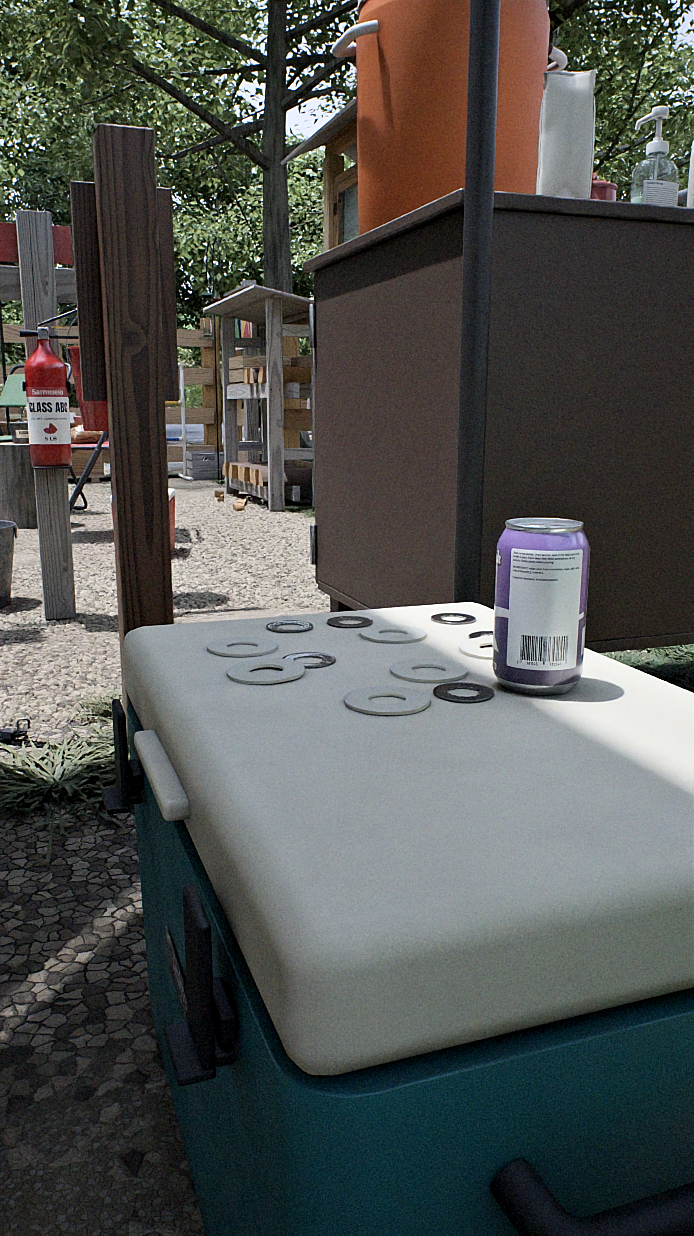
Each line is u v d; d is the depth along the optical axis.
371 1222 0.406
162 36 43.590
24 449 4.673
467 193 1.082
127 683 0.854
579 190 1.343
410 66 1.492
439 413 1.309
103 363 1.646
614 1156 0.447
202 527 4.843
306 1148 0.400
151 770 0.619
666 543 1.405
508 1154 0.423
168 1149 0.794
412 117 1.508
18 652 2.391
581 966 0.413
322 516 1.831
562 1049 0.419
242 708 0.644
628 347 1.312
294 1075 0.399
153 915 0.829
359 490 1.628
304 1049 0.380
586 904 0.410
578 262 1.259
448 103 1.487
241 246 40.866
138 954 1.085
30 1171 0.771
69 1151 0.791
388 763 0.546
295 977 0.375
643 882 0.422
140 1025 0.958
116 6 8.611
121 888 1.233
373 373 1.528
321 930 0.378
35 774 1.580
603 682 0.706
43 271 2.544
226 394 6.467
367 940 0.378
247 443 6.588
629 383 1.325
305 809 0.483
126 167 1.510
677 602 1.435
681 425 1.369
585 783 0.517
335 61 11.041
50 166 15.481
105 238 1.522
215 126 10.913
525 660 0.662
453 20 1.458
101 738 1.737
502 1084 0.412
